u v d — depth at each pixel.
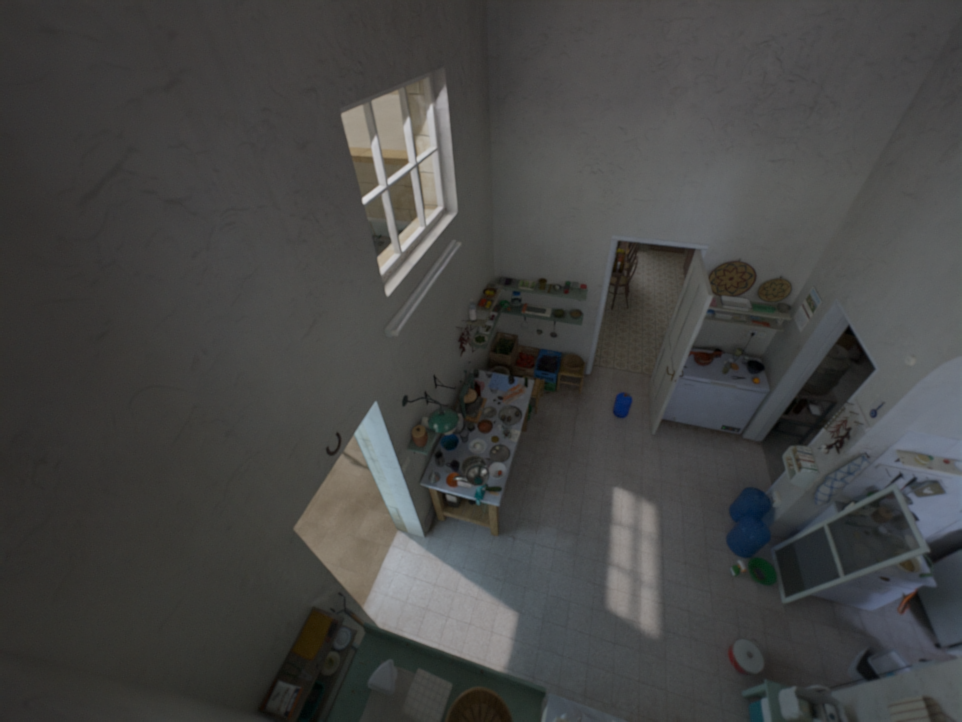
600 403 5.272
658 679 3.155
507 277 4.979
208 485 1.442
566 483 4.436
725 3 2.856
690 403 4.707
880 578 3.006
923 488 2.954
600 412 5.161
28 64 0.829
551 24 3.217
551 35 3.264
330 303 1.950
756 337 4.553
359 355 2.284
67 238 0.942
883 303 2.866
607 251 4.377
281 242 1.585
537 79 3.497
